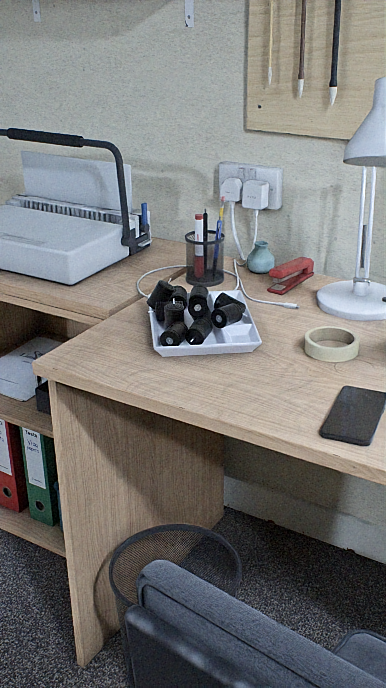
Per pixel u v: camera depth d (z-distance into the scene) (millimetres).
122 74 1835
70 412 1434
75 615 1623
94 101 1906
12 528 2010
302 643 558
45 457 1920
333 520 1997
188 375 1294
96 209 1841
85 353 1370
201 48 1704
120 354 1365
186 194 1869
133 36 1781
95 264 1691
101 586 1669
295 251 1774
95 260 1688
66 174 1865
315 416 1174
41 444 1908
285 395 1232
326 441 1113
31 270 1678
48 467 1940
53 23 1881
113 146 1650
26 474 1986
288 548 2019
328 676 535
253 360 1340
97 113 1915
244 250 1844
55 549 1945
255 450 2063
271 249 1805
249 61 1640
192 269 1698
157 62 1774
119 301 1577
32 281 1679
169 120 1816
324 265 1749
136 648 625
